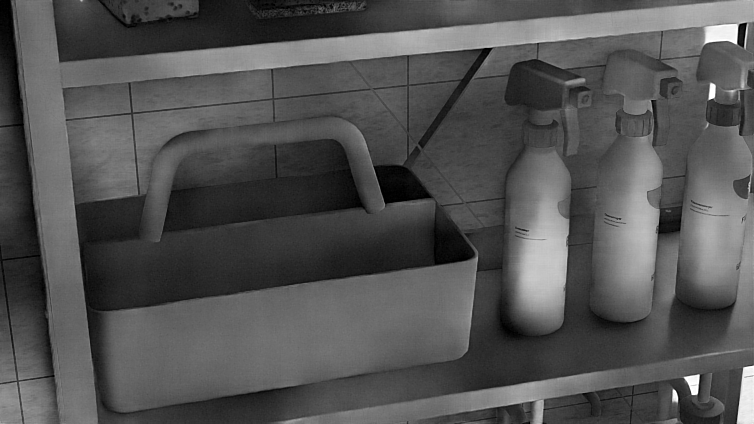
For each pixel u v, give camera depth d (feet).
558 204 4.328
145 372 4.075
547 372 4.326
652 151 4.403
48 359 5.108
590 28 3.836
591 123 5.309
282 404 4.174
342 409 4.147
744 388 6.049
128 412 4.129
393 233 4.549
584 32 3.836
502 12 3.833
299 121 4.298
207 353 4.106
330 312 4.162
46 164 3.561
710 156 4.454
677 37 5.256
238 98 4.890
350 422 4.158
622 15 3.846
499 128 5.213
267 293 4.070
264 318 4.106
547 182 4.294
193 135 4.209
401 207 4.518
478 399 4.248
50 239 3.647
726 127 4.441
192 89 4.832
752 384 6.052
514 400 4.285
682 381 5.337
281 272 4.490
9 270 4.926
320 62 3.666
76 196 4.879
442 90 5.087
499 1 3.928
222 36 3.660
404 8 3.874
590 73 5.220
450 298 4.263
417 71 5.030
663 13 3.877
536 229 4.348
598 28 3.842
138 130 4.841
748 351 4.451
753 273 4.910
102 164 4.857
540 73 4.183
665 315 4.644
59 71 3.472
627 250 4.470
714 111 4.429
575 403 5.838
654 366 4.376
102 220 4.669
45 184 3.582
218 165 4.974
